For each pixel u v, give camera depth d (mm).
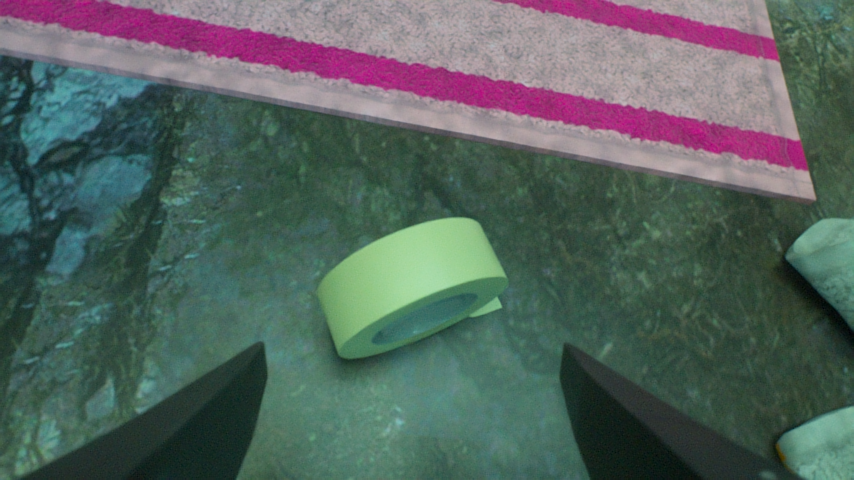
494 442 168
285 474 155
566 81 238
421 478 160
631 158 224
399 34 234
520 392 177
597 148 224
